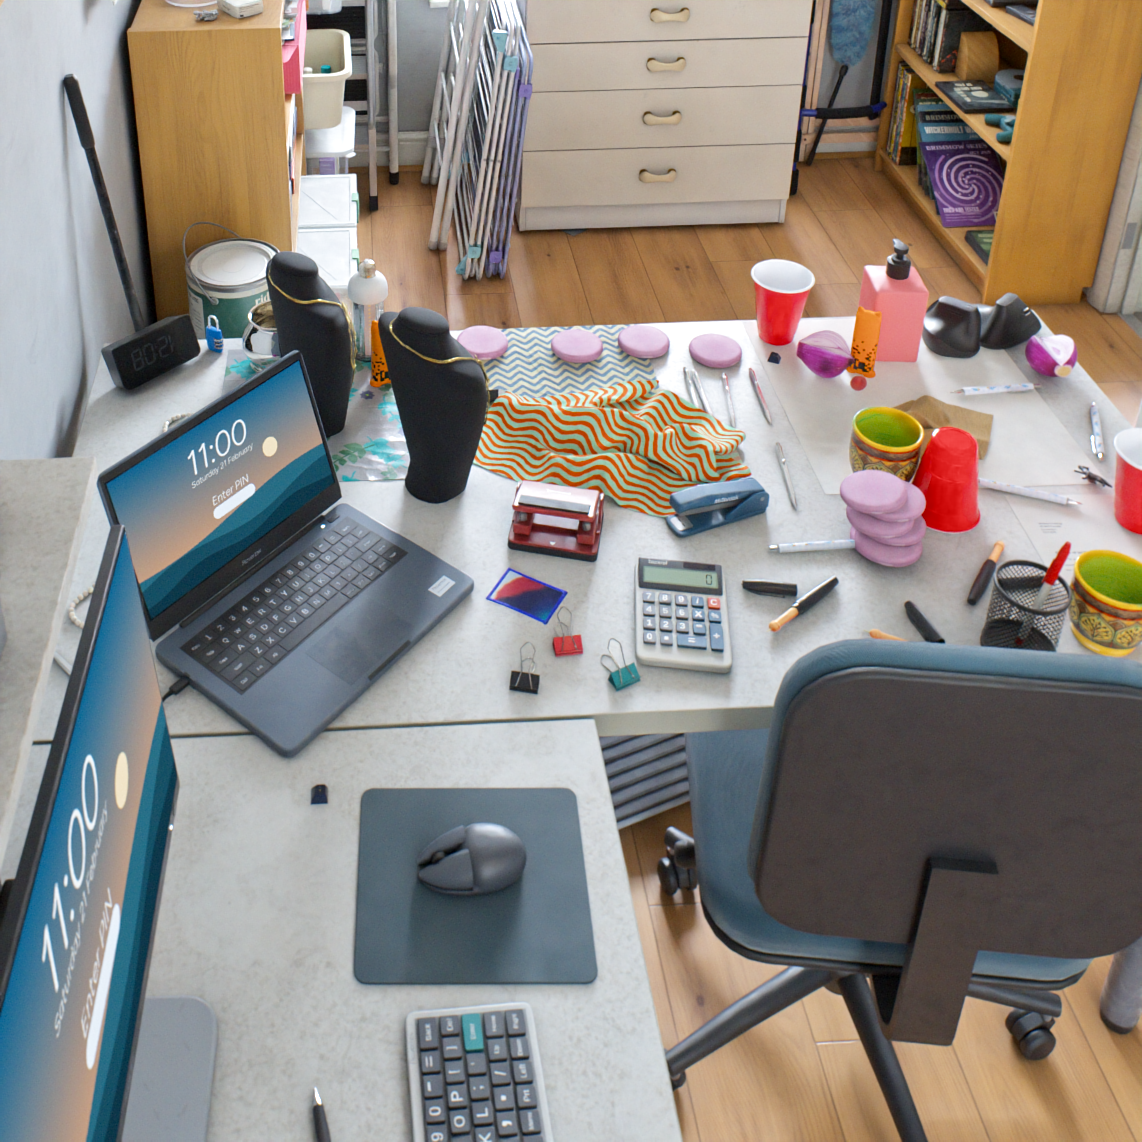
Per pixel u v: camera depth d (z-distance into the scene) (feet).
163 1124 3.574
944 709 4.193
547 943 4.047
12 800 2.629
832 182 13.666
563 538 5.563
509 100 11.210
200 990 3.940
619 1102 3.654
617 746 7.223
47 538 3.256
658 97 12.175
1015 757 4.243
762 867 4.576
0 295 5.329
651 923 6.603
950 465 5.557
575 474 5.891
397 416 6.380
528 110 12.166
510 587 5.378
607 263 12.272
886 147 13.699
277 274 5.864
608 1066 3.738
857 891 4.569
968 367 6.695
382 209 13.245
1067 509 5.757
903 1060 6.015
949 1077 5.948
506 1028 3.798
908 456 5.719
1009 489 5.841
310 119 11.506
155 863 3.830
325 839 4.379
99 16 7.566
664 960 6.436
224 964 4.009
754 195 12.643
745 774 5.644
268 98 8.305
